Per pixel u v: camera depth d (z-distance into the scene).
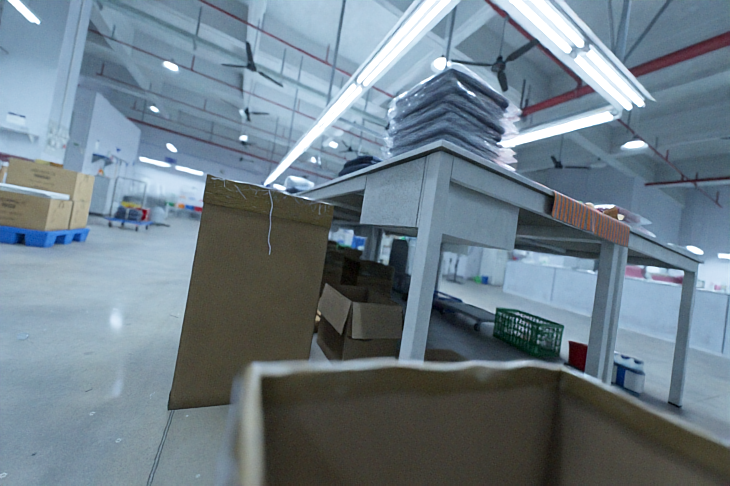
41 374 0.905
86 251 2.731
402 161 0.881
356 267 2.534
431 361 1.613
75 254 2.531
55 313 1.338
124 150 8.173
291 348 1.026
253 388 0.175
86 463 0.644
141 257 2.951
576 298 6.044
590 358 1.216
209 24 5.464
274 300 0.990
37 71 4.429
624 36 2.184
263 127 11.852
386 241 9.222
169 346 1.240
